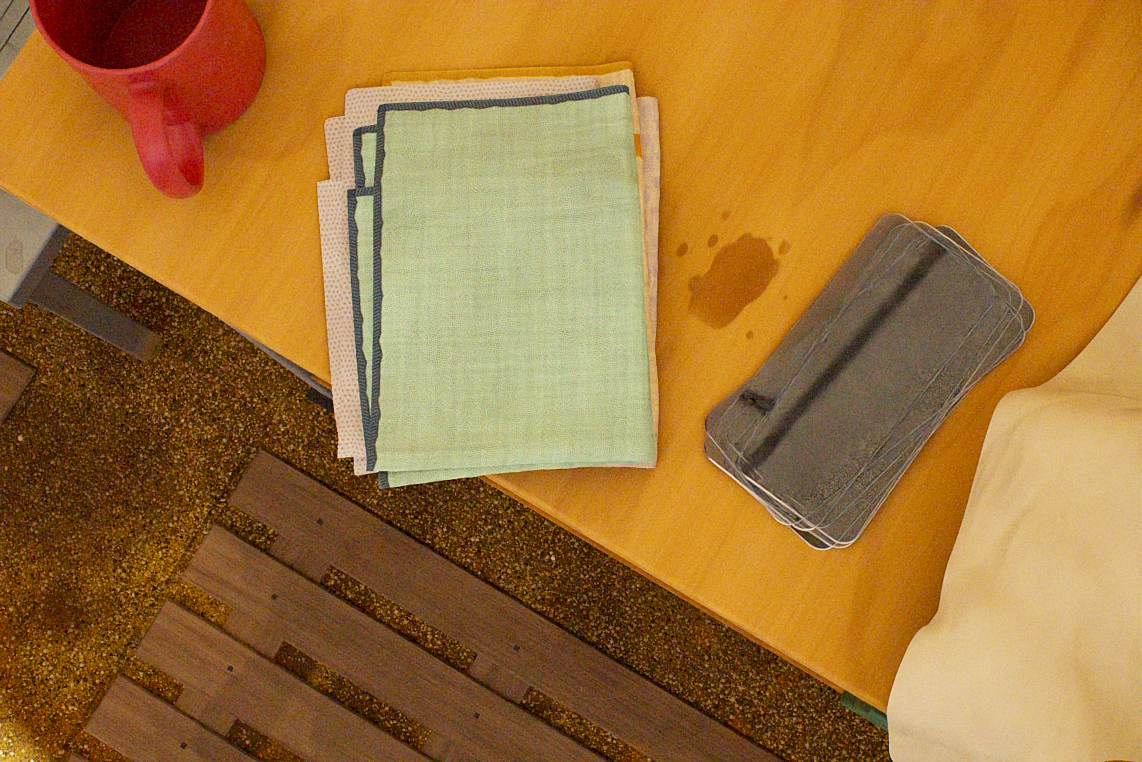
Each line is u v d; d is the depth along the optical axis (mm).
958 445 761
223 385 1634
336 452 1623
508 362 753
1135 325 760
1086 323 768
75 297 1390
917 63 787
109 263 1654
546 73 787
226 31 722
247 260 780
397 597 1602
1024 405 696
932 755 712
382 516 1620
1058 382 737
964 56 787
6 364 1642
